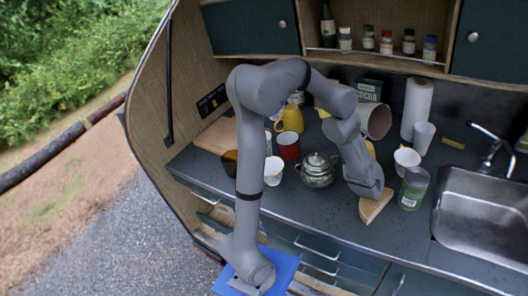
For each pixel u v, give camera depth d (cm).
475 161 71.6
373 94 93.7
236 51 103.6
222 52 108.2
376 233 62.6
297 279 98.8
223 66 119.7
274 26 86.3
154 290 146.3
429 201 65.5
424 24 73.2
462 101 80.9
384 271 67.6
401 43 82.9
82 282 154.8
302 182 82.5
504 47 49.4
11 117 361.4
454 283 50.3
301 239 78.0
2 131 334.3
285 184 83.2
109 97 436.2
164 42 88.7
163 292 144.9
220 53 109.2
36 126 380.1
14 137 346.5
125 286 150.0
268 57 96.3
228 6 90.1
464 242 62.0
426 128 78.0
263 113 33.5
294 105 100.1
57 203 236.9
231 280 53.9
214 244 118.5
